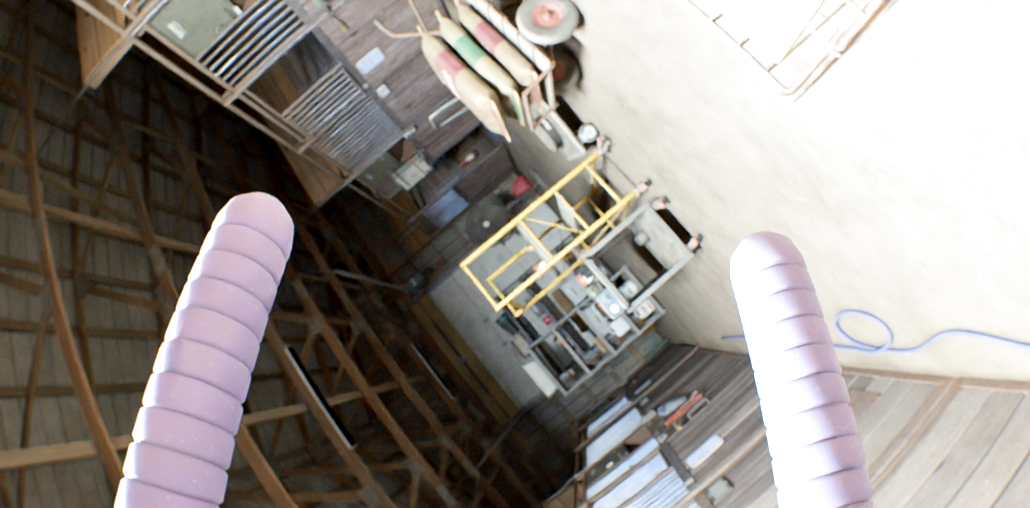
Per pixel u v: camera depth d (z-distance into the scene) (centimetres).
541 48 234.2
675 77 202.5
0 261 259.5
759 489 204.9
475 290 928.7
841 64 112.8
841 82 117.7
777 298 8.2
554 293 845.9
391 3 399.8
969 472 99.7
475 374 901.2
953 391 137.7
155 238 341.0
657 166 302.5
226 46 634.8
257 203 8.0
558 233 932.6
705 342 566.1
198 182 486.0
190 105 662.4
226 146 634.8
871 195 137.7
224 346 6.4
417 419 912.5
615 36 220.8
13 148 295.2
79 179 388.5
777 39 33.5
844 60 110.7
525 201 978.0
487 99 229.3
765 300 8.4
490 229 795.3
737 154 203.6
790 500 6.3
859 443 6.4
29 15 288.1
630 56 223.8
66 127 378.2
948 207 106.5
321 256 708.2
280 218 8.3
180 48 282.7
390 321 799.4
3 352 240.3
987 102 75.0
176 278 522.8
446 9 463.1
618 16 203.4
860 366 223.6
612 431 576.5
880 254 152.3
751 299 8.7
